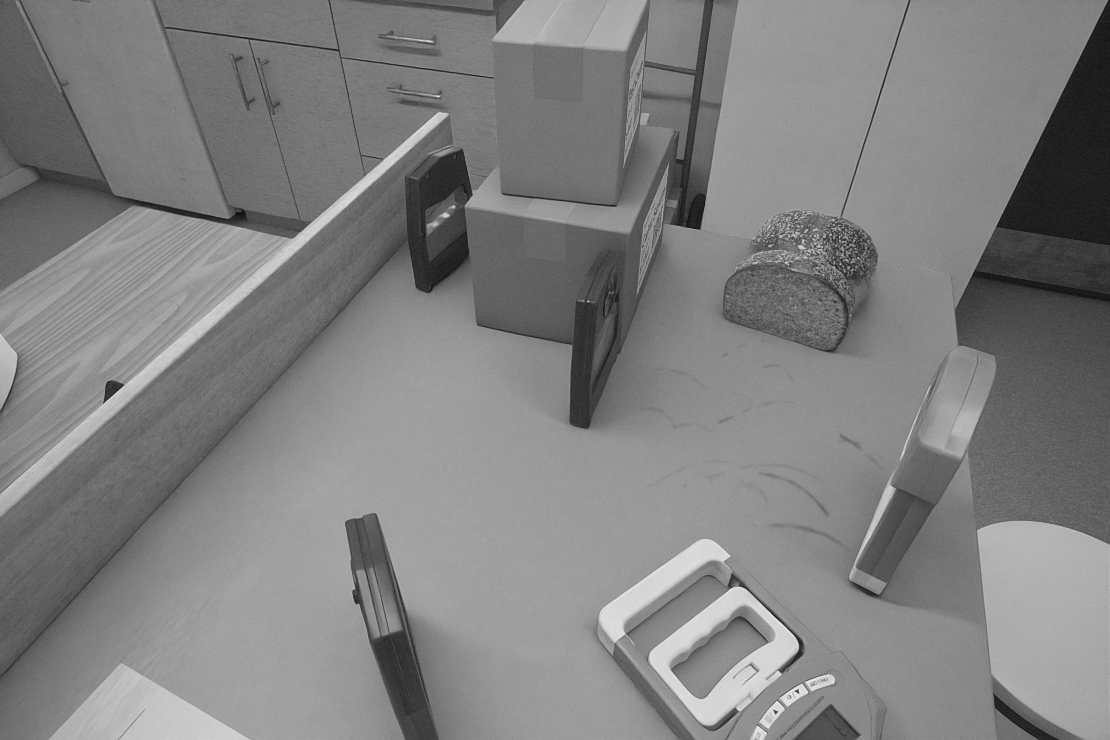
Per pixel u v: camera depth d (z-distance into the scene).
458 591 0.560
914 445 0.455
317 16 1.951
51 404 0.936
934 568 0.574
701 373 0.745
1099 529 1.665
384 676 0.395
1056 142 2.059
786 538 0.595
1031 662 0.821
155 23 2.146
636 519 0.610
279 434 0.682
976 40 1.585
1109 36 1.858
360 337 0.789
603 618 0.516
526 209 0.690
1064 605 0.870
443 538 0.596
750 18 1.709
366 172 2.253
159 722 0.487
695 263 0.894
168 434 0.610
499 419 0.697
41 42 2.350
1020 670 0.816
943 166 1.782
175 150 2.470
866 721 0.458
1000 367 2.079
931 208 1.860
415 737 0.445
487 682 0.507
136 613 0.546
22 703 0.497
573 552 0.586
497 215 0.692
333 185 2.335
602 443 0.673
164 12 2.112
